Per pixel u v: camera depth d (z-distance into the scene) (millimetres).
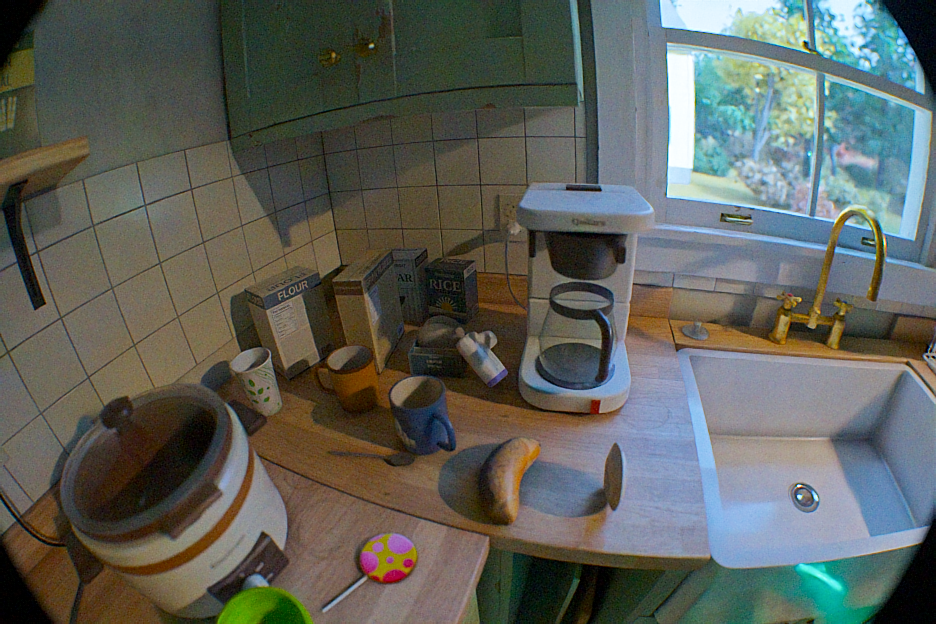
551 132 762
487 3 422
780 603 318
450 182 890
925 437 377
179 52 484
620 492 378
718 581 325
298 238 918
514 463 466
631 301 852
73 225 371
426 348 727
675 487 429
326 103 558
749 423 721
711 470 448
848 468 543
